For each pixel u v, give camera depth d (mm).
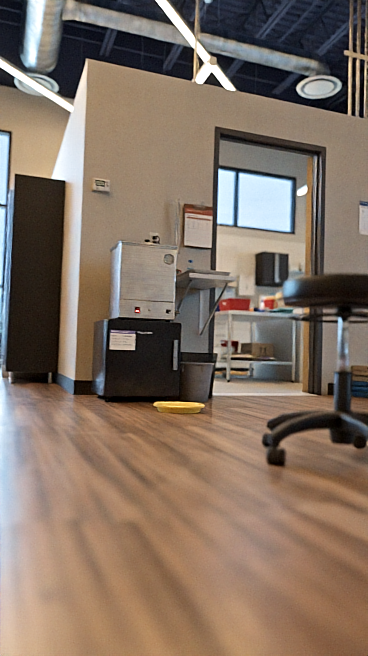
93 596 660
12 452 1550
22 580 700
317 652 551
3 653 532
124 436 1902
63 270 4585
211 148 3983
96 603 642
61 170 5172
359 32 4538
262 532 918
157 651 543
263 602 658
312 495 1173
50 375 4643
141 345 3143
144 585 696
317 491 1209
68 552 801
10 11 7898
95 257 3661
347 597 679
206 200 3957
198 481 1269
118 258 3240
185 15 8128
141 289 3233
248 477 1326
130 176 3763
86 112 3670
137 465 1426
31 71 6964
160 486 1211
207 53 5921
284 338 6463
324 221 4301
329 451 1727
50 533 881
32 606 630
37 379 5212
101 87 3711
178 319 3854
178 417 2508
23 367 4536
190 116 3933
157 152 3837
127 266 3208
